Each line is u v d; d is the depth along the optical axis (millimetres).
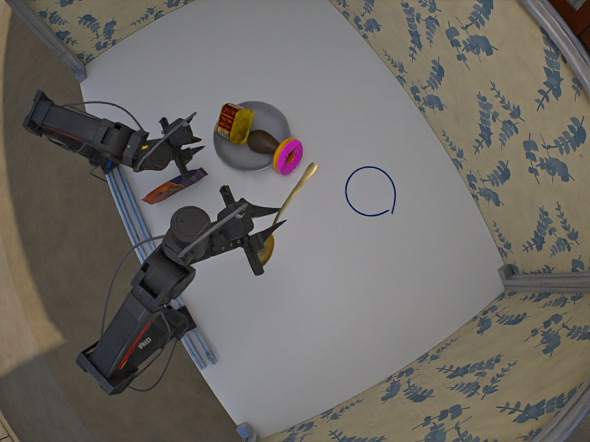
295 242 952
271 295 932
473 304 914
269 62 1038
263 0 1085
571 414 228
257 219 963
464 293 921
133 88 1037
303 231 957
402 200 965
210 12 1081
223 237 562
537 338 541
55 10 708
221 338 915
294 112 1009
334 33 1055
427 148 988
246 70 1035
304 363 901
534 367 458
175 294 504
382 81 1024
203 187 979
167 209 971
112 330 480
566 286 593
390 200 966
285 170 929
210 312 926
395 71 1004
